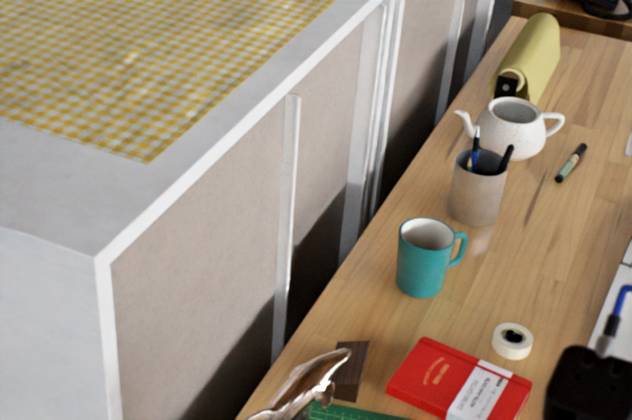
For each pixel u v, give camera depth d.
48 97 1.030
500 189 1.444
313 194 1.436
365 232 1.440
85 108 1.015
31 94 1.033
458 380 1.161
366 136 1.528
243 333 1.255
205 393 1.184
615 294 1.343
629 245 1.437
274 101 1.094
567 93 1.883
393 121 1.697
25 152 0.936
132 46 1.150
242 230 1.138
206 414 1.211
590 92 1.894
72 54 1.121
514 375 1.177
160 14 1.236
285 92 1.119
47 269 0.839
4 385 0.973
